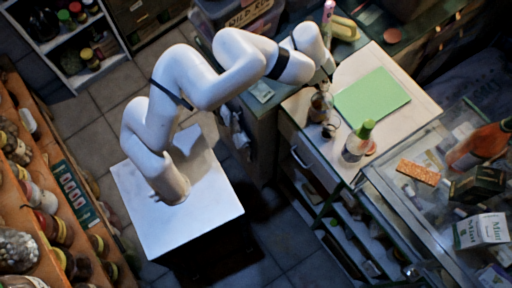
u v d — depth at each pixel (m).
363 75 1.341
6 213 1.190
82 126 2.538
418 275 1.128
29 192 1.388
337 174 1.277
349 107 1.307
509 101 1.750
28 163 1.648
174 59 0.825
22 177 1.512
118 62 2.586
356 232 1.494
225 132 2.091
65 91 2.627
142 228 1.299
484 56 1.803
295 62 0.944
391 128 1.279
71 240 1.507
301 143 1.367
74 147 2.507
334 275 2.071
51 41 2.179
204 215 1.277
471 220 0.931
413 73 1.728
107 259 1.874
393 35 1.351
